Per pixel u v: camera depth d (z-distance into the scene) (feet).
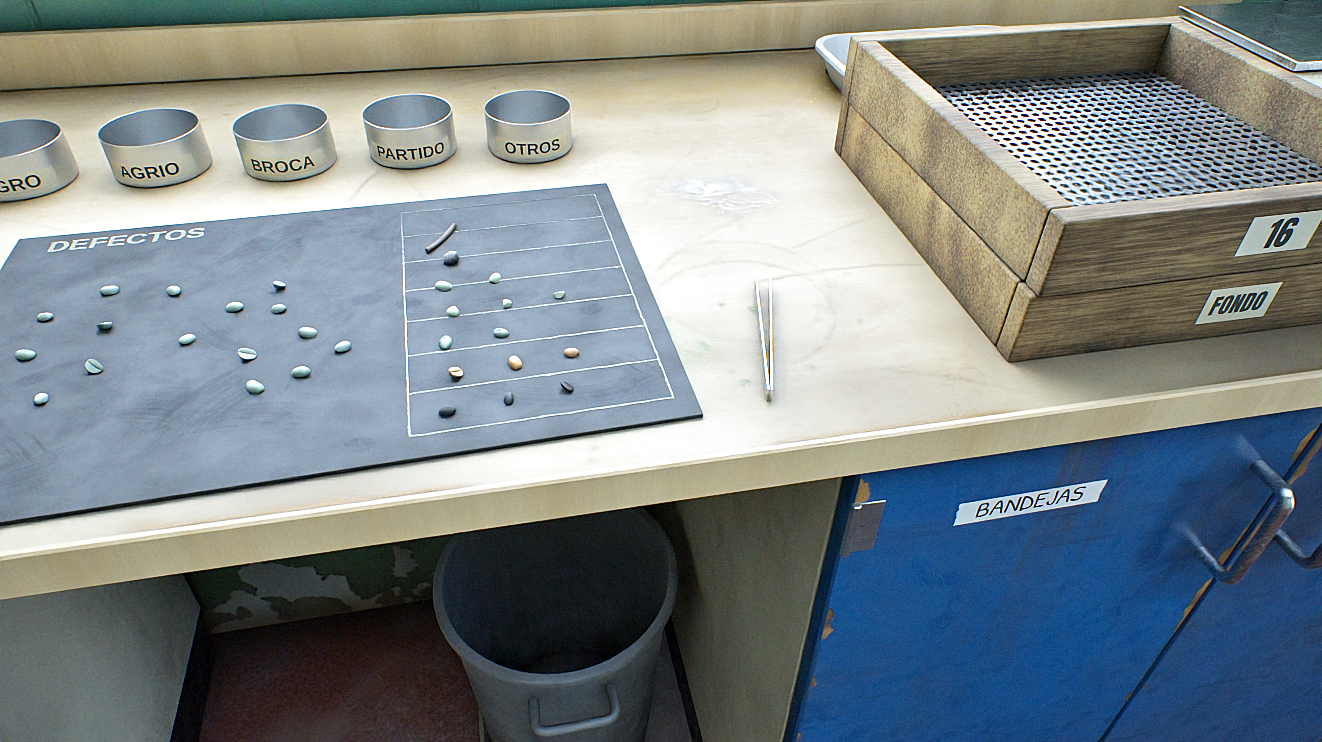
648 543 3.737
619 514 3.812
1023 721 2.660
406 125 2.467
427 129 2.263
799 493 2.098
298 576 4.406
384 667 4.423
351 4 2.777
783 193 2.262
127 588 3.569
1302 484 2.114
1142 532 2.098
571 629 4.383
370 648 4.505
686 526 3.637
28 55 2.586
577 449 1.519
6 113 2.523
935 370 1.712
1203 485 2.021
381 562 4.474
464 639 3.710
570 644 4.453
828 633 2.084
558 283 1.898
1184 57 2.361
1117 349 1.779
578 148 2.438
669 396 1.618
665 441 1.539
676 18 2.923
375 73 2.827
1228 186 1.926
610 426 1.551
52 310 1.777
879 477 1.744
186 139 2.191
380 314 1.794
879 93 2.135
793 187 2.289
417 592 4.683
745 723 2.972
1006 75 2.376
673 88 2.791
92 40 2.596
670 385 1.642
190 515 1.383
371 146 2.312
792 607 2.266
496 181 2.275
